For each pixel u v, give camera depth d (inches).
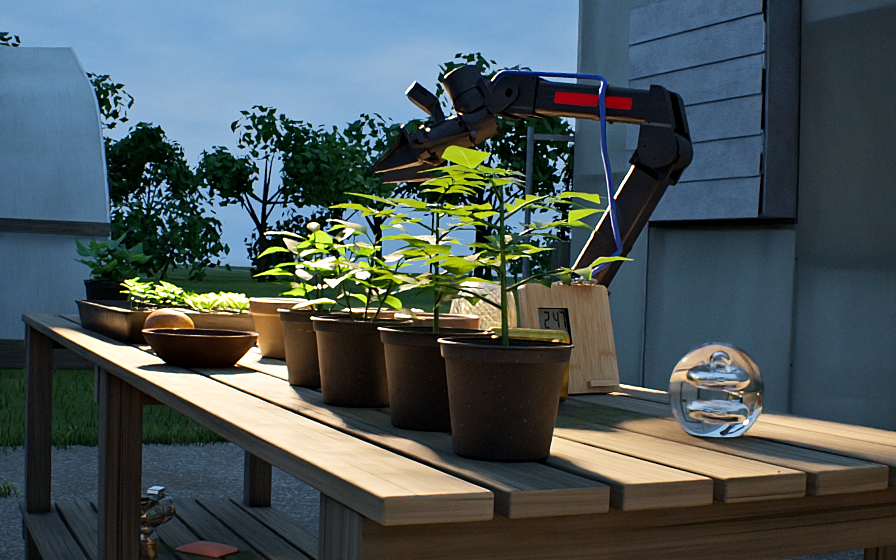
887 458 43.03
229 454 229.61
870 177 169.85
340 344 53.73
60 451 221.51
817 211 180.03
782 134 183.76
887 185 166.70
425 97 73.84
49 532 112.54
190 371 68.30
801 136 183.74
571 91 69.85
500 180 39.66
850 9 174.01
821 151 179.51
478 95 73.00
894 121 165.65
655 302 218.23
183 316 83.76
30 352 120.72
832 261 176.69
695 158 198.08
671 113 66.70
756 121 183.85
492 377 39.73
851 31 173.81
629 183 68.02
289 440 43.13
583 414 54.90
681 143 66.96
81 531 113.97
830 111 177.83
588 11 242.24
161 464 214.02
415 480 35.99
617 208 68.31
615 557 38.77
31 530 113.96
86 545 108.43
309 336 61.85
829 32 178.19
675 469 39.64
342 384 53.93
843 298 174.26
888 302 165.87
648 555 39.31
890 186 166.16
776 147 183.28
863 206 171.03
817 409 178.35
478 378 39.92
